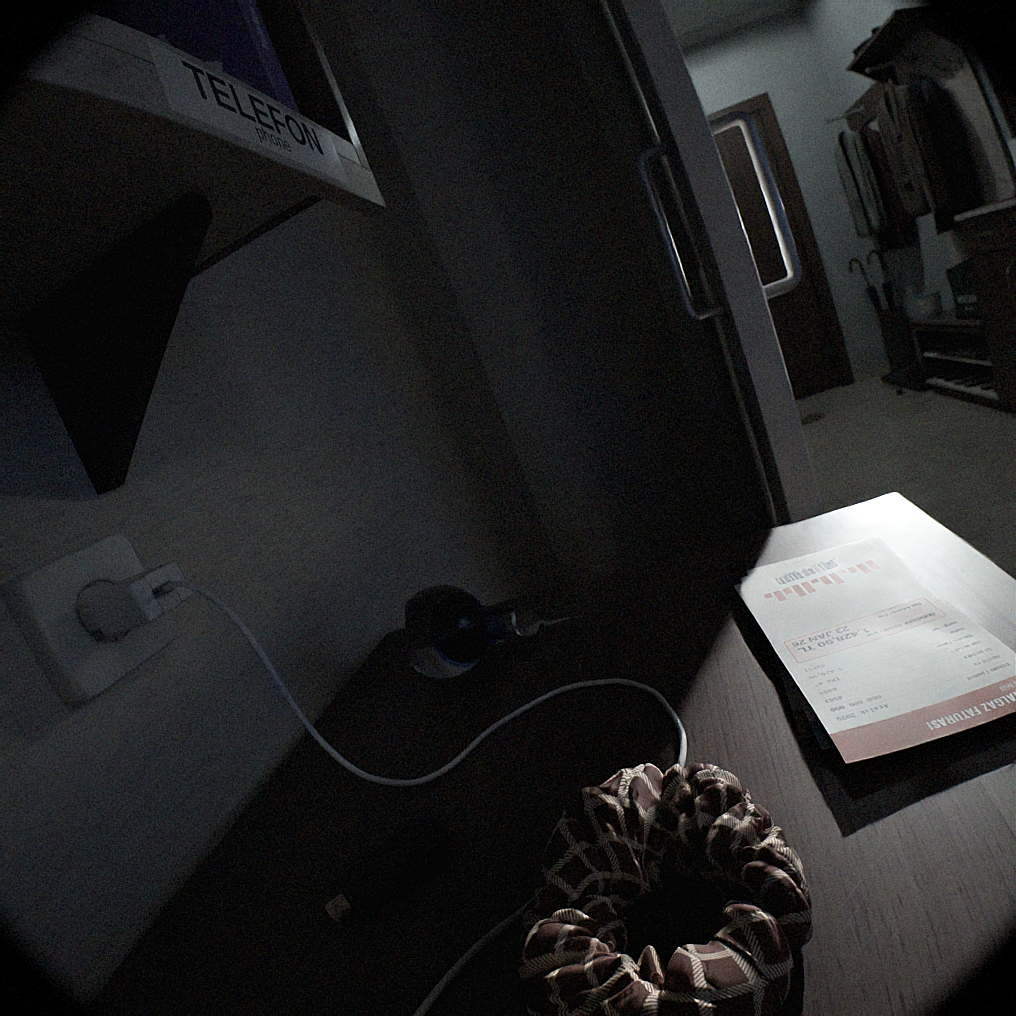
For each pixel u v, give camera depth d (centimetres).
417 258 116.7
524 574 120.6
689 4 322.9
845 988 15.4
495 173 124.6
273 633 49.7
